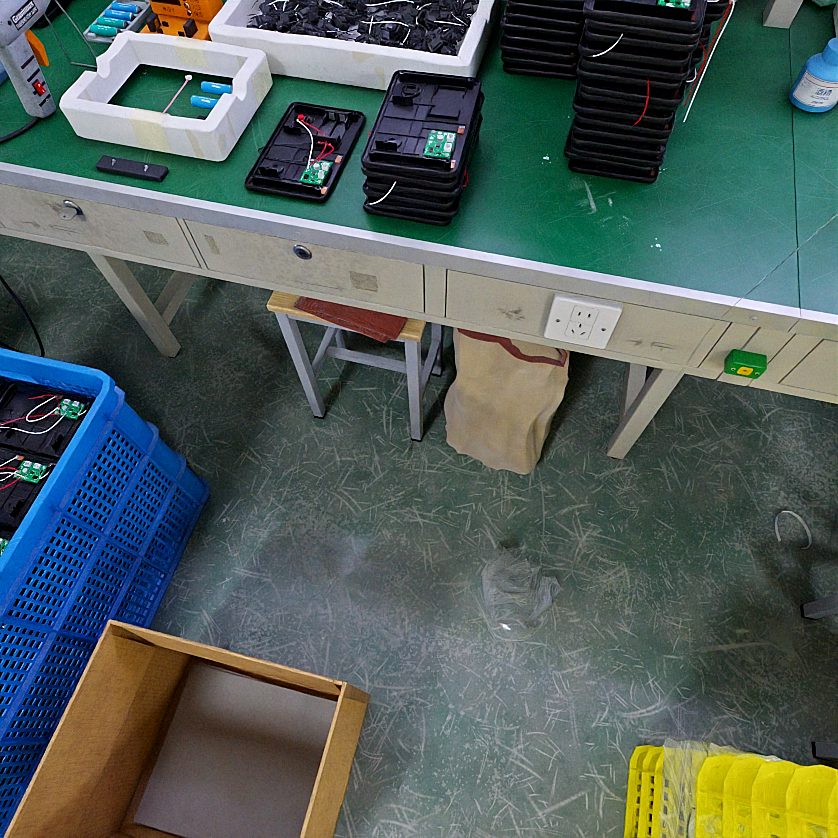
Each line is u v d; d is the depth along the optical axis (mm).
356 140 823
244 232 789
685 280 687
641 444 1412
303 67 876
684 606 1230
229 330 1605
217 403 1494
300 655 1200
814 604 1178
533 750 1110
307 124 825
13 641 871
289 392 1505
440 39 855
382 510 1346
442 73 827
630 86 670
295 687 1161
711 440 1413
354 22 892
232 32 868
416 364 1120
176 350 1549
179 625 1234
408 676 1176
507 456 1280
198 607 1251
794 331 676
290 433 1448
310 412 1475
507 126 830
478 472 1386
